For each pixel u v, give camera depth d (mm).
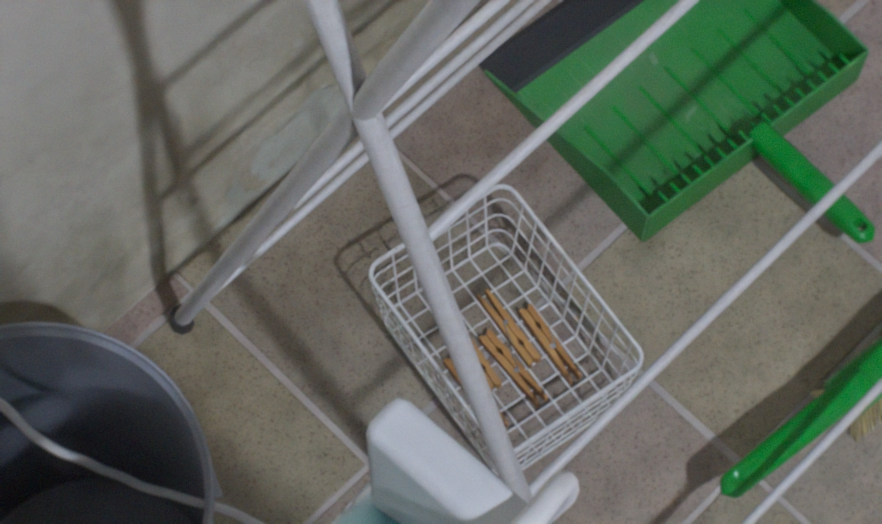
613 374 1528
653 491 1489
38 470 1452
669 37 1649
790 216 1584
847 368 1466
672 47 1645
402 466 468
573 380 1526
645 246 1573
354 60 824
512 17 1250
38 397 1347
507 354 1522
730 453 1503
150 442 1382
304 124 1554
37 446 1417
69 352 1282
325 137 905
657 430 1509
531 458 1475
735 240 1575
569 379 1513
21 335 1261
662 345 1538
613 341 1540
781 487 1361
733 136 1611
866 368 1464
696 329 1159
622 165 1598
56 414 1376
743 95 1627
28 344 1272
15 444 1400
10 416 1235
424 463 466
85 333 1257
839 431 1379
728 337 1541
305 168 961
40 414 1372
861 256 1570
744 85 1630
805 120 1621
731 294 1169
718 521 1479
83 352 1277
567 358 1520
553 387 1524
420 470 466
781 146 1550
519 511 462
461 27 976
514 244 1551
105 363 1282
